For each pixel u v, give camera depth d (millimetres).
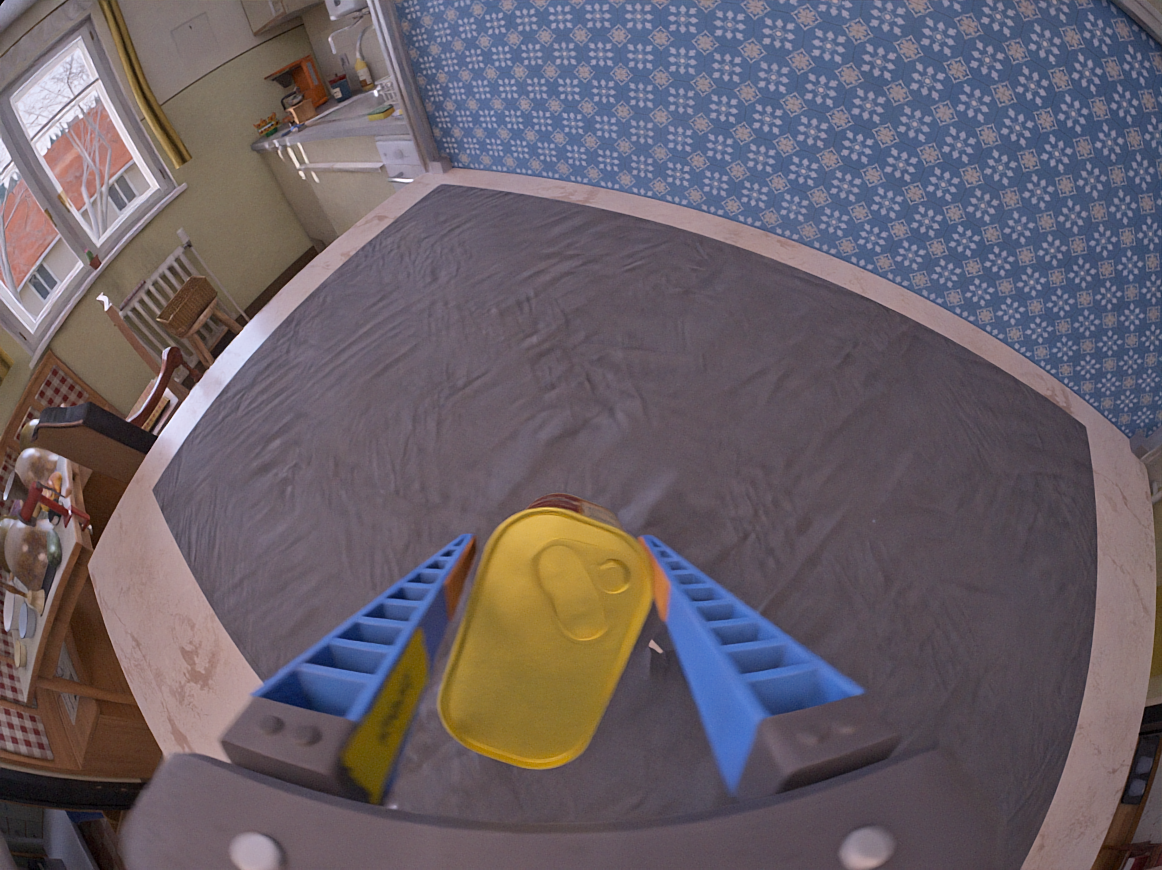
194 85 1035
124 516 511
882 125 417
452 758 340
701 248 673
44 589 504
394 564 449
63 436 486
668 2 416
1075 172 244
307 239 2224
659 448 494
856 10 295
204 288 1451
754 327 576
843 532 422
